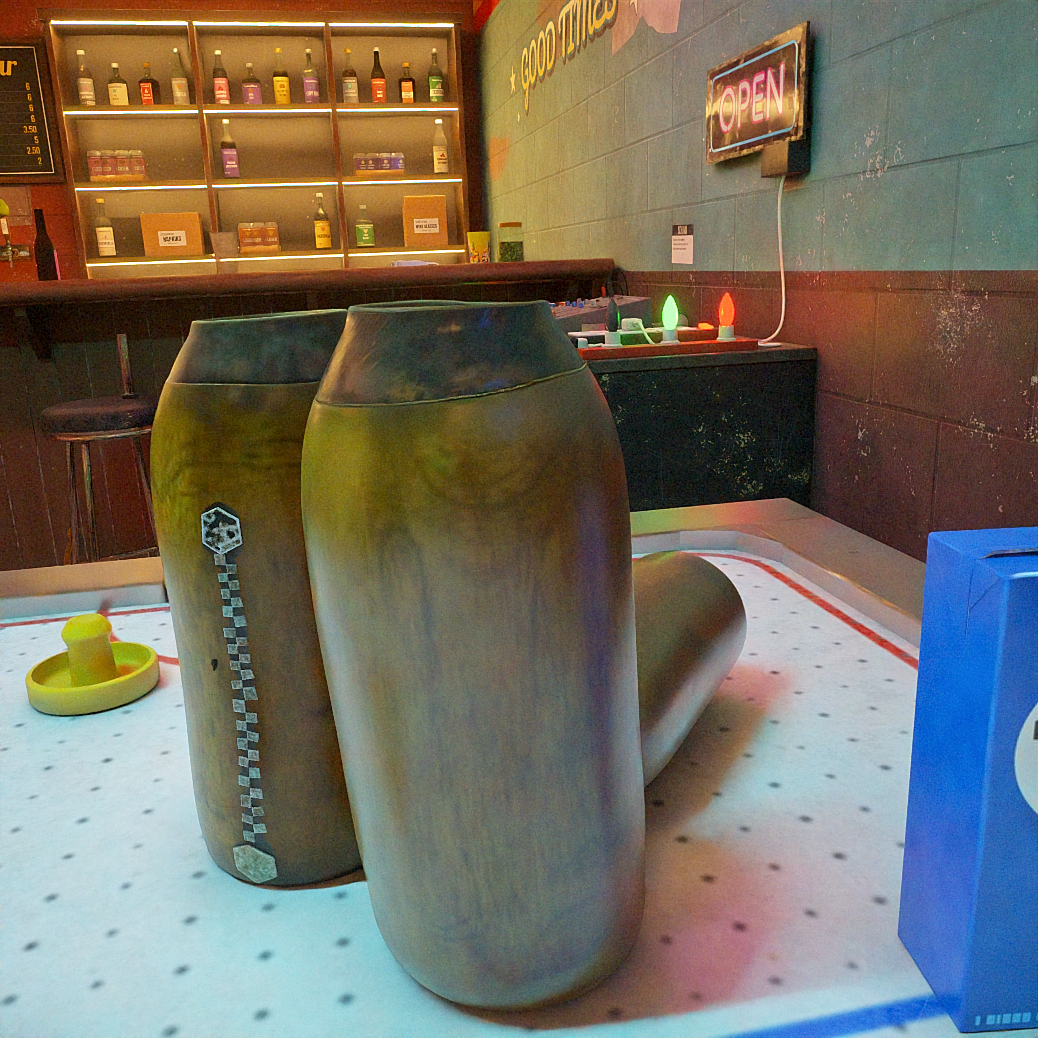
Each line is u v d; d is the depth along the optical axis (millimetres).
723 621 625
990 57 1382
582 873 379
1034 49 1299
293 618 446
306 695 459
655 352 1882
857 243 1758
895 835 518
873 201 1697
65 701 694
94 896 494
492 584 332
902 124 1596
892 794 557
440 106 4922
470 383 327
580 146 3409
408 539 329
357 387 337
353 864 497
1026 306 1358
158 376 3132
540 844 366
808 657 749
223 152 4800
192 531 440
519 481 327
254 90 4861
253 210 5107
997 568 343
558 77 3604
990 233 1415
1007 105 1358
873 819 533
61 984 433
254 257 4919
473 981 387
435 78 5007
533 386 334
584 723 362
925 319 1584
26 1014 416
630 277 3011
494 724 347
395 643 342
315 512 353
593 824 376
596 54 3137
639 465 1918
